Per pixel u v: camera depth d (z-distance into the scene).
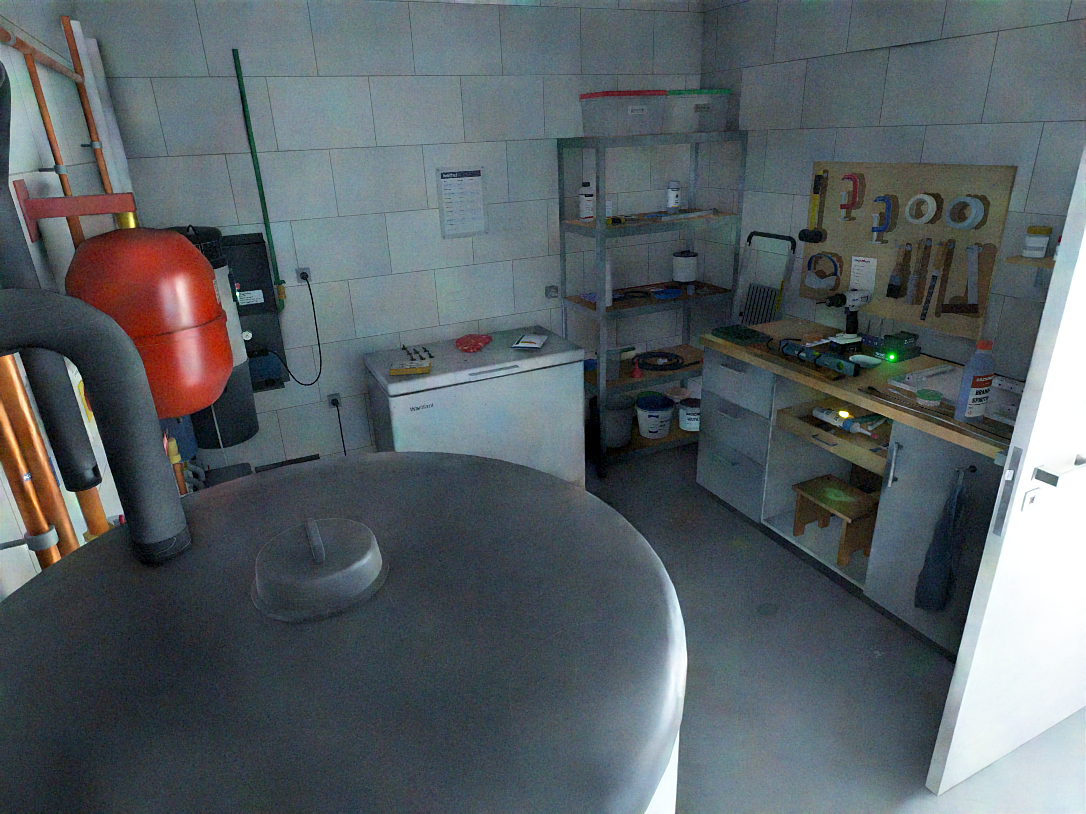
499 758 0.397
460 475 0.717
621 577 0.559
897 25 2.699
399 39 3.067
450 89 3.232
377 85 3.090
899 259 2.793
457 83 3.236
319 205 3.151
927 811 1.924
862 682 2.373
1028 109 2.337
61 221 1.546
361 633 0.493
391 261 3.378
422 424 3.053
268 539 0.615
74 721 0.427
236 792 0.376
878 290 2.968
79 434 0.999
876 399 2.421
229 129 2.899
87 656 0.482
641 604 0.530
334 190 3.158
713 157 3.811
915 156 2.738
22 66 1.489
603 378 3.619
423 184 3.322
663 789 0.457
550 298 3.781
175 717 0.427
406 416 3.006
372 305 3.410
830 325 3.294
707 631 2.643
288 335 3.282
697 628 2.661
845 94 2.972
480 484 0.696
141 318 1.289
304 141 3.037
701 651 2.544
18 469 0.744
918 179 2.703
